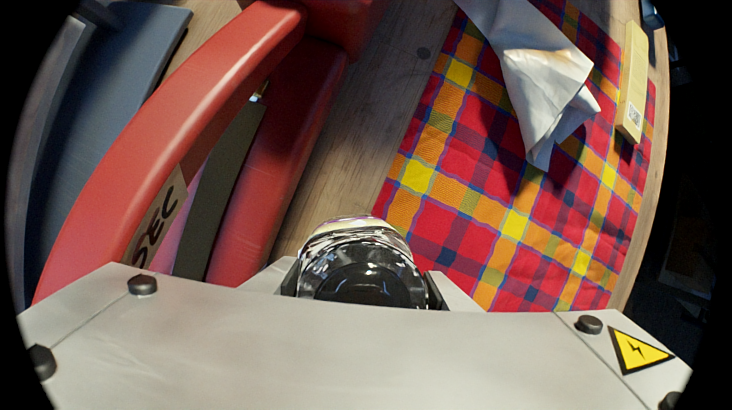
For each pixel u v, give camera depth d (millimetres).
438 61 235
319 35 180
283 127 184
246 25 126
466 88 239
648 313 1332
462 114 241
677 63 1038
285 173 188
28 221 202
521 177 250
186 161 102
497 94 241
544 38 214
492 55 237
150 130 93
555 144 249
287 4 140
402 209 246
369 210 245
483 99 241
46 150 197
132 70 201
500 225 252
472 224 251
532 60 206
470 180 247
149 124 94
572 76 201
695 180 1284
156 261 186
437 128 241
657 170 264
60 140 199
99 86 198
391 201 244
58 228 207
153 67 202
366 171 242
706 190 1309
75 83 194
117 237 77
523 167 249
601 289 269
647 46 231
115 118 204
